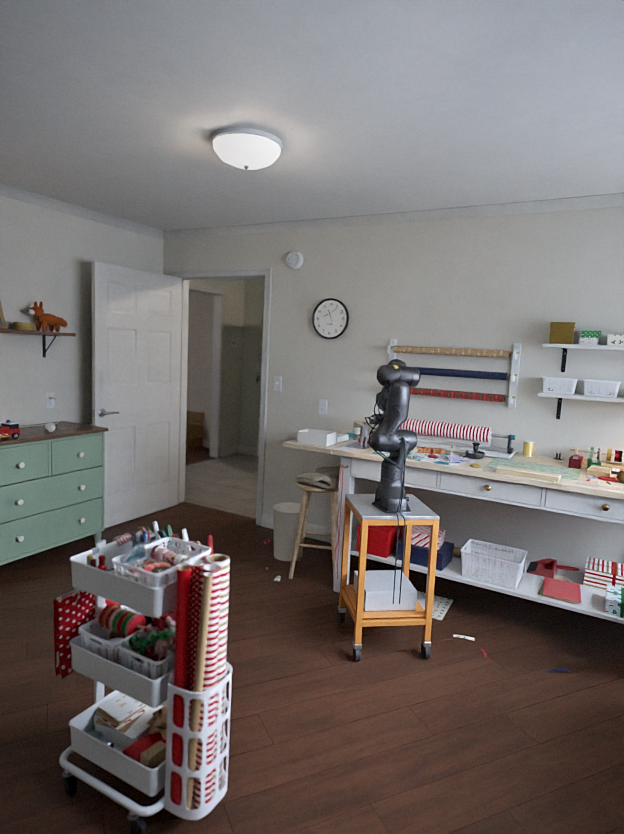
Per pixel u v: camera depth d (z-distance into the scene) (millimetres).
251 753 2029
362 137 2425
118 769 1753
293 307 4224
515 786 1942
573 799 1903
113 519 4339
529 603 3360
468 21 1556
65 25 1680
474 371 3517
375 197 3364
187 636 1628
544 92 1949
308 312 4163
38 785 1853
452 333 3641
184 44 1745
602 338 3217
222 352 6958
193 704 1625
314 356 4168
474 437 3438
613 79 1844
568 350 3310
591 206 3183
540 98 1994
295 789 1878
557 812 1845
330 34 1648
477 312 3551
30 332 3611
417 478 3064
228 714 1728
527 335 3415
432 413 3752
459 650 2791
